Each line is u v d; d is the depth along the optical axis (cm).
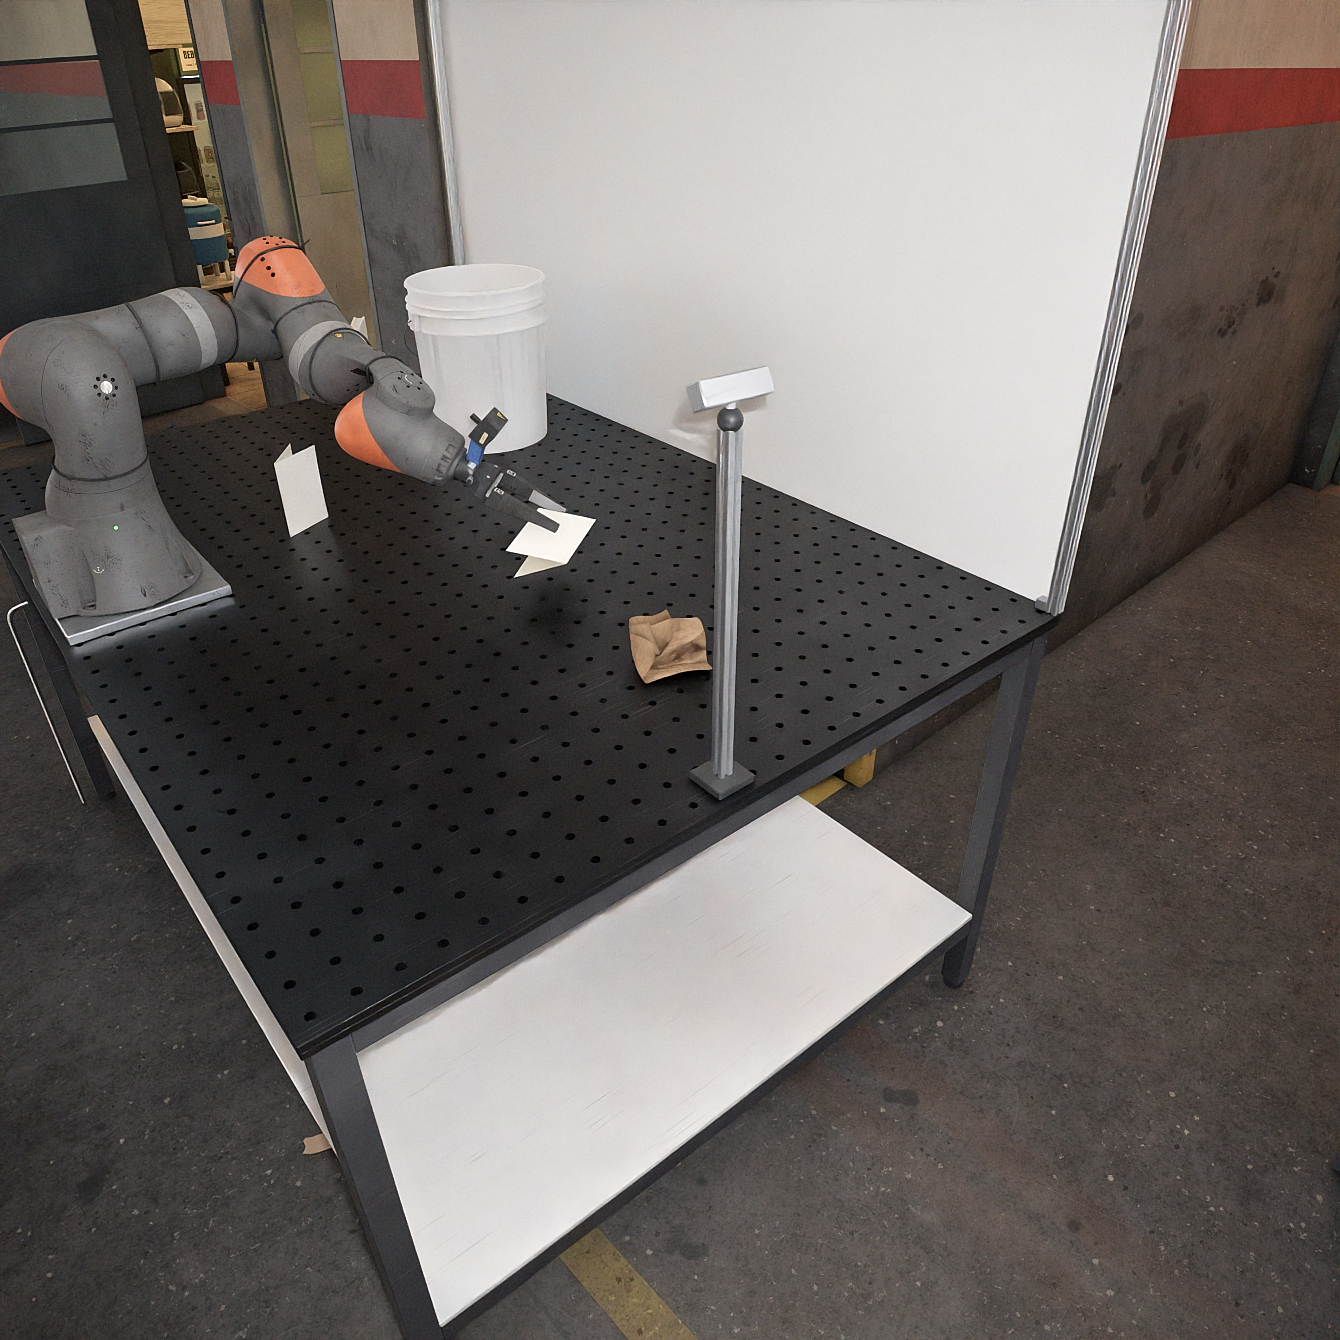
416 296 211.7
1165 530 356.3
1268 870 241.7
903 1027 205.4
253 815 124.5
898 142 157.5
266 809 125.5
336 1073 102.7
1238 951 220.7
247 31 374.8
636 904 203.2
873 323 174.3
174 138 766.8
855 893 205.3
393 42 298.2
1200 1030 203.4
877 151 161.0
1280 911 230.4
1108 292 140.3
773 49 169.3
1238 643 330.3
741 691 146.9
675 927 198.0
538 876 115.6
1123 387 285.2
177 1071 196.7
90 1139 183.9
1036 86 137.3
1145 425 306.8
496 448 226.9
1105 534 318.8
